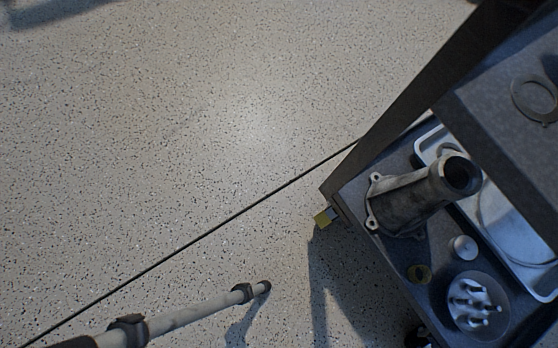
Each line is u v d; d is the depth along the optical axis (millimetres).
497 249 611
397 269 608
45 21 889
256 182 807
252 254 748
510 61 362
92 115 815
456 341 578
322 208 804
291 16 998
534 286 626
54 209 730
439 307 594
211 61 909
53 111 806
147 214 750
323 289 740
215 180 796
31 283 676
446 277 614
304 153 849
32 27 878
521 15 218
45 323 655
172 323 409
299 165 836
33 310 660
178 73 884
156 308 687
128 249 720
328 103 909
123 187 764
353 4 1045
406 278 605
